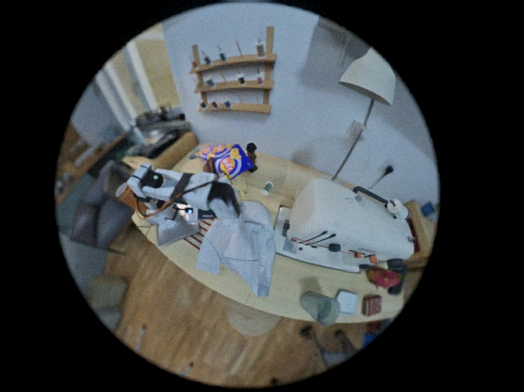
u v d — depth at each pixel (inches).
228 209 6.44
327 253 10.69
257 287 8.36
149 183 5.38
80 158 21.95
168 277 29.04
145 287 24.72
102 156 36.40
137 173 4.89
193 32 5.38
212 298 26.49
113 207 25.39
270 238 11.30
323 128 13.44
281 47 6.45
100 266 21.49
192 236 12.43
